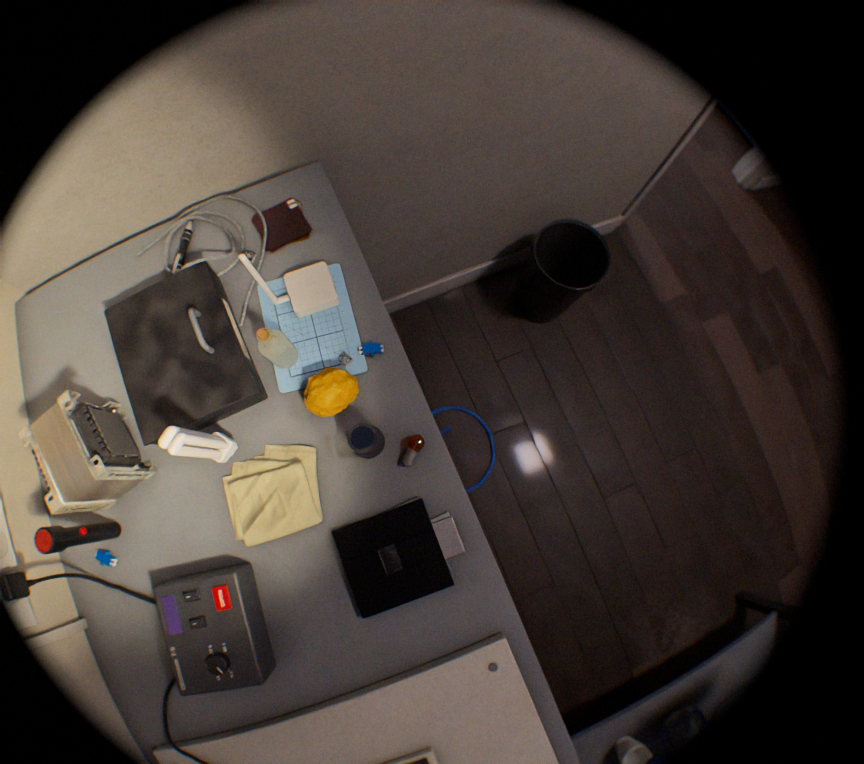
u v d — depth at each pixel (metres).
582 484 1.314
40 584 0.463
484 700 0.466
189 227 0.590
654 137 0.940
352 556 0.507
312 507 0.509
